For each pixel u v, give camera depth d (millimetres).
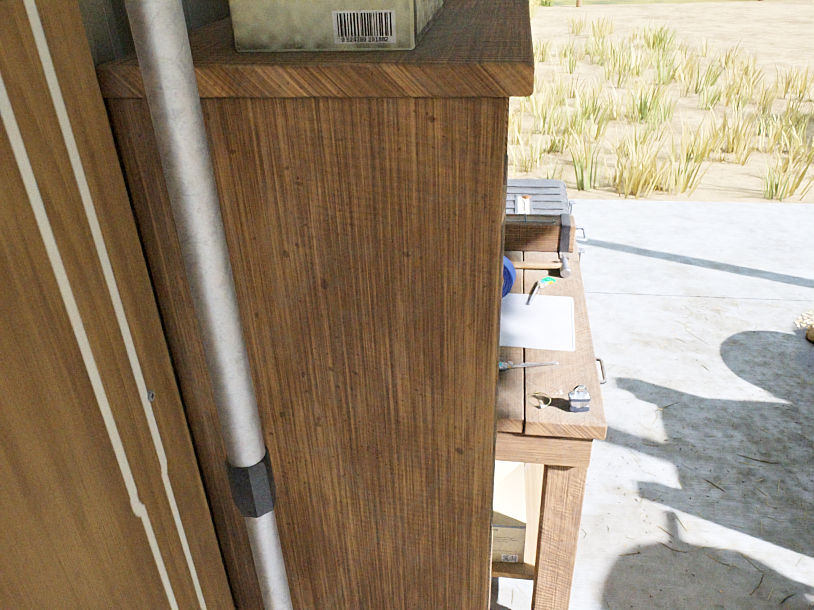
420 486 619
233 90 449
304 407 591
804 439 2526
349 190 481
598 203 4597
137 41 338
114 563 478
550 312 1750
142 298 500
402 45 465
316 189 485
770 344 3072
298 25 468
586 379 1499
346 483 631
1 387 363
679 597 1972
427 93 431
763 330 3173
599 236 4139
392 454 604
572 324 1695
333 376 569
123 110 476
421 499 627
